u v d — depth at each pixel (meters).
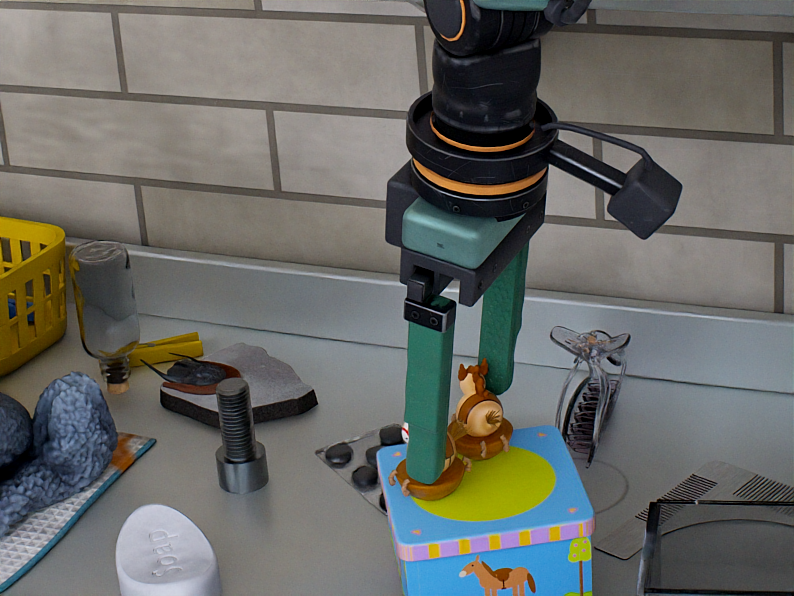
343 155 1.167
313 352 1.184
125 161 1.252
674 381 1.089
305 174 1.185
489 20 0.736
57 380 1.025
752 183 1.040
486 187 0.772
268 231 1.214
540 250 1.121
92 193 1.275
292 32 1.155
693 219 1.065
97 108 1.249
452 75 0.760
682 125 1.050
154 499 1.017
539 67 0.772
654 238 1.081
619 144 0.763
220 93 1.196
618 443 1.024
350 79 1.146
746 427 1.023
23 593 0.931
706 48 1.028
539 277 1.128
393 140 1.146
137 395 1.147
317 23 1.144
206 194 1.228
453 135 0.777
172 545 0.920
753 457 0.989
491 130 0.766
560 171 1.097
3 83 1.282
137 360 1.187
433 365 0.802
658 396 1.073
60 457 1.013
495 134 0.770
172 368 1.137
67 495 1.015
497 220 0.783
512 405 1.084
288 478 1.026
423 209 0.786
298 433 1.078
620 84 1.060
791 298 1.051
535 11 0.746
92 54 1.236
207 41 1.188
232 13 1.172
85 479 1.024
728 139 1.039
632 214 0.763
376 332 1.179
